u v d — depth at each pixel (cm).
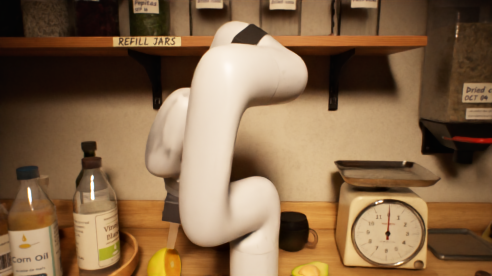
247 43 46.7
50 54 90.8
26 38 73.8
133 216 104.6
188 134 43.0
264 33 49.8
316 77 98.4
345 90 98.8
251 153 102.4
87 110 101.5
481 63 81.2
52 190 105.8
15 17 84.1
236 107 39.9
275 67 43.4
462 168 101.6
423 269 81.6
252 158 102.7
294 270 74.4
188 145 43.1
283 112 100.2
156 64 97.6
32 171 61.7
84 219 68.4
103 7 78.6
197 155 42.1
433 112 90.6
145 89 100.1
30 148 103.8
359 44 72.4
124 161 103.8
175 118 53.4
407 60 97.0
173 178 63.4
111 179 104.8
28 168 62.0
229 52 39.7
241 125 101.1
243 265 53.7
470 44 80.6
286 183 103.7
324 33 96.3
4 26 82.0
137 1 79.8
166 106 54.3
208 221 44.0
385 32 95.9
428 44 92.9
